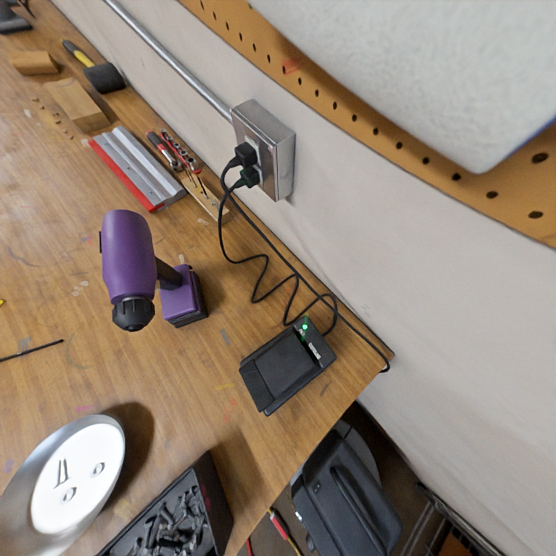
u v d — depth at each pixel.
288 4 0.121
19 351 0.491
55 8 1.087
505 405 0.325
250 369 0.369
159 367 0.468
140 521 0.370
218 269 0.566
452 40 0.084
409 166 0.189
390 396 0.687
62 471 0.400
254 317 0.510
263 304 0.524
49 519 0.380
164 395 0.447
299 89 0.233
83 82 0.897
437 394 0.449
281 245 0.597
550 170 0.139
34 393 0.458
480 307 0.252
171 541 0.353
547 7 0.073
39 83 0.881
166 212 0.648
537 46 0.075
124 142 0.740
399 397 0.629
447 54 0.086
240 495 0.387
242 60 0.316
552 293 0.198
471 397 0.371
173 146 0.752
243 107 0.332
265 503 0.383
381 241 0.301
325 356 0.393
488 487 0.543
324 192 0.333
